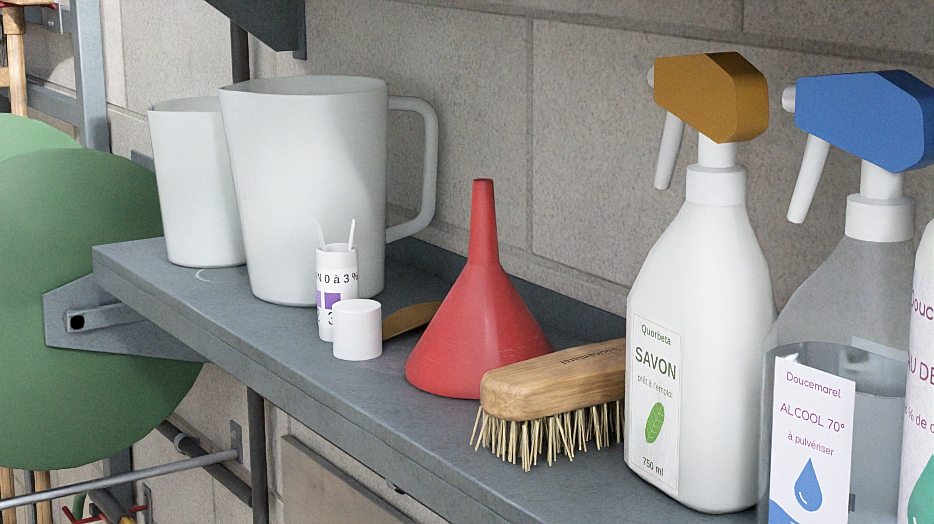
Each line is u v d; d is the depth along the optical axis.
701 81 0.855
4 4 2.187
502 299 1.106
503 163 1.308
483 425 0.982
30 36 2.495
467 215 1.372
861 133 0.772
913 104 0.743
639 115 1.136
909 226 0.772
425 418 1.051
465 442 1.005
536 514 0.890
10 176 1.685
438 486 0.983
